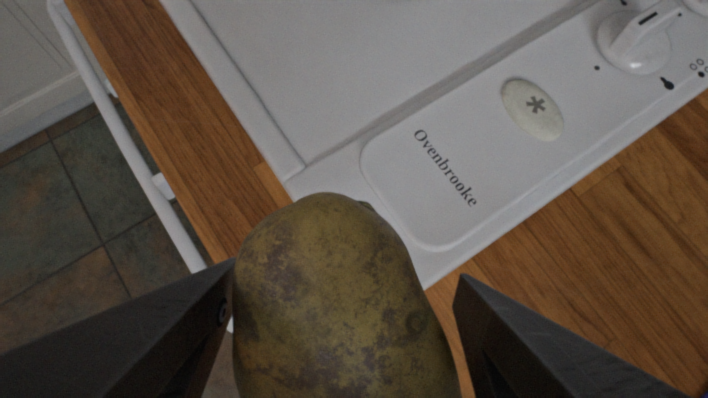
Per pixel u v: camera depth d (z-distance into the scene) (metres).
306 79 0.280
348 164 0.258
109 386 0.059
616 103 0.267
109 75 0.291
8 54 0.977
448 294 0.248
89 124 1.294
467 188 0.249
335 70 0.283
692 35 0.284
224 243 0.256
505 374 0.086
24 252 1.173
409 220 0.243
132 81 0.289
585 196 0.267
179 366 0.082
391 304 0.093
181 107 0.283
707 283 0.251
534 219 0.262
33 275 1.154
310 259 0.090
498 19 0.297
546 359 0.075
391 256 0.096
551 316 0.245
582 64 0.276
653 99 0.268
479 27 0.294
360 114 0.273
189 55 0.296
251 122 0.266
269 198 0.265
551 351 0.077
